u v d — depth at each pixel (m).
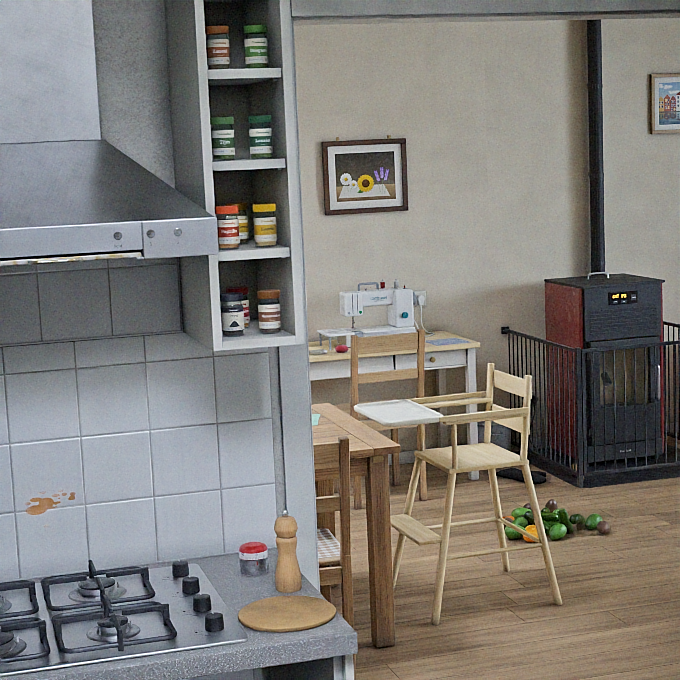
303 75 7.446
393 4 3.088
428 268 7.782
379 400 7.331
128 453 3.047
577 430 7.126
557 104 7.881
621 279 7.654
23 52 2.659
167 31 2.944
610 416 7.545
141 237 2.541
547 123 7.878
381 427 6.934
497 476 7.490
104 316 2.995
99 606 2.797
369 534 5.008
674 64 8.057
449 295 7.838
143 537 3.080
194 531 3.111
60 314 2.968
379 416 5.328
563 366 7.253
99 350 3.001
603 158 8.003
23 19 2.651
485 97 7.753
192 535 3.111
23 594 2.894
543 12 3.203
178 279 3.031
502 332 7.940
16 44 2.653
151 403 3.048
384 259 7.702
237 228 2.779
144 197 2.595
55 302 2.962
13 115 2.668
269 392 3.121
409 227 7.721
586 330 7.454
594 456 7.173
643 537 6.260
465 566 5.951
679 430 7.896
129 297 3.005
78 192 2.580
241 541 3.145
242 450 3.120
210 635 2.603
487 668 4.804
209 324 2.758
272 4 2.745
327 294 7.634
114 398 3.023
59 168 2.628
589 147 7.903
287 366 3.121
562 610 5.353
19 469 2.984
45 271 2.948
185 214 2.572
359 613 5.418
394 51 7.572
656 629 5.107
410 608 5.450
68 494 3.021
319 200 7.556
